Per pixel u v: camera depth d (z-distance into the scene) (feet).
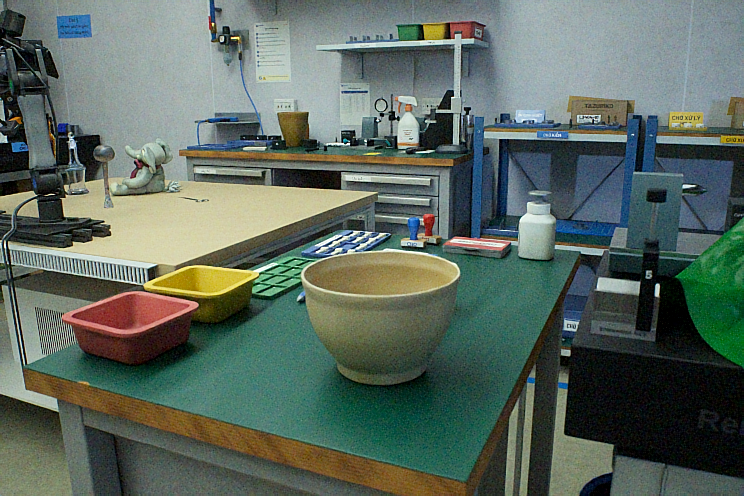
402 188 7.899
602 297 1.962
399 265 2.310
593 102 7.827
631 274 2.648
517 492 3.955
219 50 10.576
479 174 7.669
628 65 8.029
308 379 2.066
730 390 1.755
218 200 7.200
